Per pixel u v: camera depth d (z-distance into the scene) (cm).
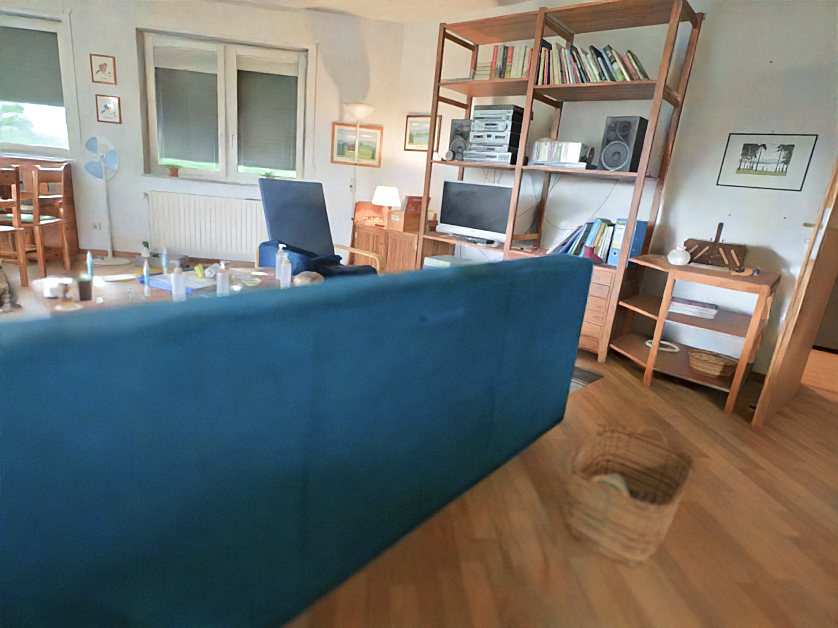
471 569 140.4
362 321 95.9
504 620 124.9
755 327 251.4
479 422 145.9
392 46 470.3
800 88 286.2
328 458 98.2
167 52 466.5
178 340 68.5
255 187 497.4
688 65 309.6
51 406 58.3
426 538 150.8
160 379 67.7
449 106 446.6
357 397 100.4
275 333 80.7
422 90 463.7
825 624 133.6
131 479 68.0
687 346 336.9
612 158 315.5
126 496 68.0
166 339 67.4
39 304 332.5
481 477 157.1
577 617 127.9
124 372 63.8
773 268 307.5
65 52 450.6
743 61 301.6
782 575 150.2
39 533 60.7
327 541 104.7
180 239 493.9
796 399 297.4
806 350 285.1
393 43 469.6
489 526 158.9
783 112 292.8
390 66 475.2
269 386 82.3
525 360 160.2
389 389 108.0
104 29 447.8
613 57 295.9
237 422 79.2
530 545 152.3
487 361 139.8
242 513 84.8
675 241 341.5
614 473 182.5
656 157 341.4
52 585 63.4
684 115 326.5
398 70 476.7
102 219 494.8
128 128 472.8
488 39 388.7
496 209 378.9
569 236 353.4
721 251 292.2
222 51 468.6
